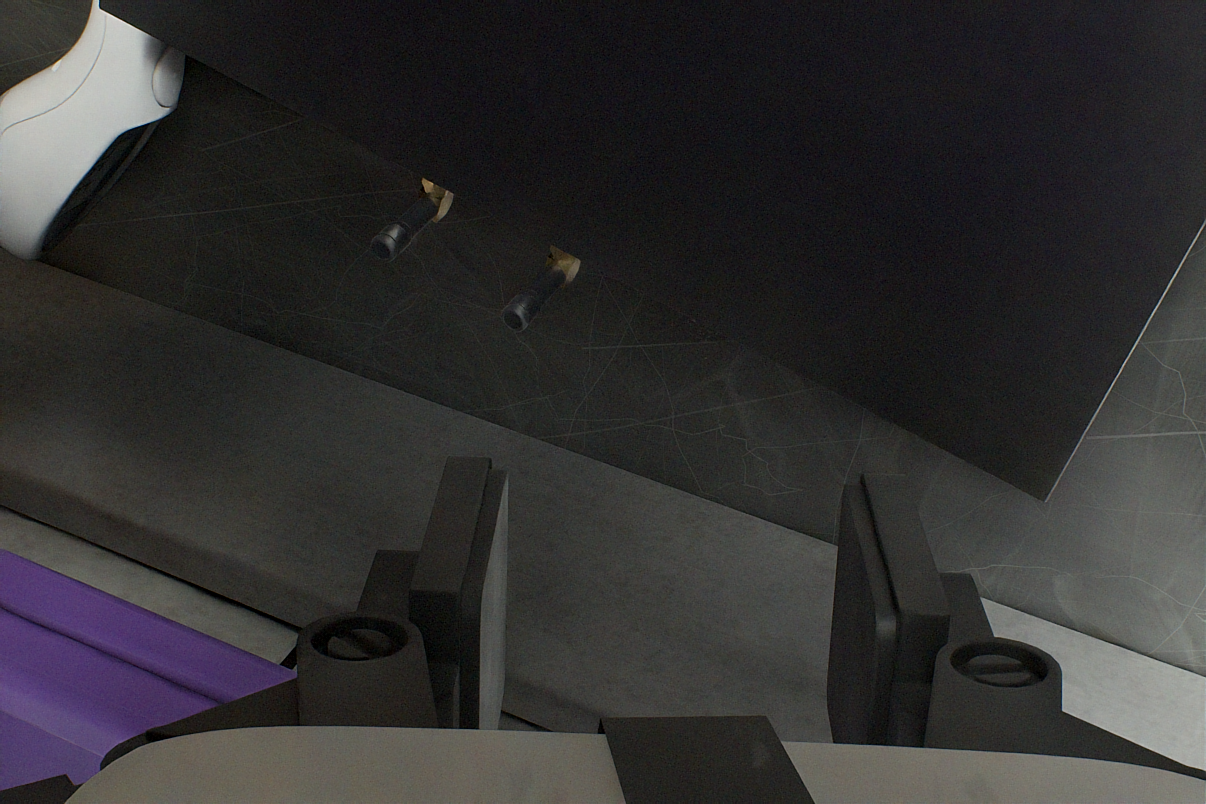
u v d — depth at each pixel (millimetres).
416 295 641
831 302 488
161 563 619
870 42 440
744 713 560
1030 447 485
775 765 146
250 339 688
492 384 649
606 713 560
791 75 454
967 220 455
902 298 477
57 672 326
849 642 213
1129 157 427
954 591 212
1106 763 154
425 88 508
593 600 594
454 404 663
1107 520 564
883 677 192
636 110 481
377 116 521
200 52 538
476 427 655
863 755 152
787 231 481
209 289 687
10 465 631
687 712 560
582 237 513
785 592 600
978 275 463
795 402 592
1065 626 595
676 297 510
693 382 607
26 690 325
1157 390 530
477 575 195
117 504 619
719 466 623
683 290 508
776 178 473
